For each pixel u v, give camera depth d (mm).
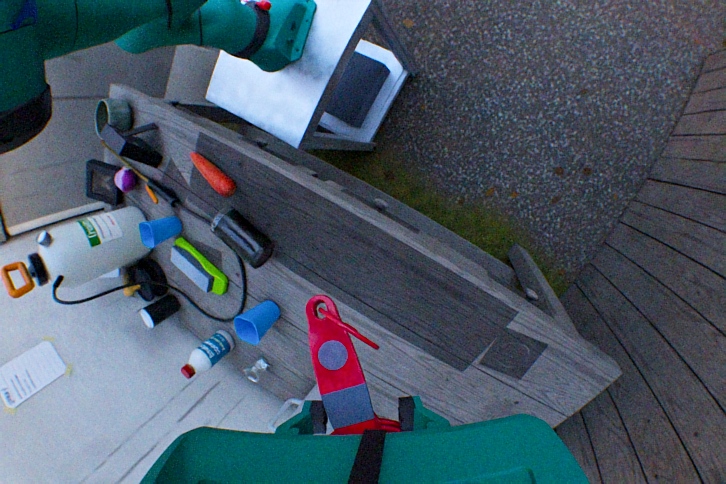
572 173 1000
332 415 156
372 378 608
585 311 952
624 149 875
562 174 1018
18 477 232
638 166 872
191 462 94
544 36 825
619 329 722
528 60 891
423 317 508
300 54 550
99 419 463
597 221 1026
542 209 1101
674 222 636
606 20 691
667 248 640
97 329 639
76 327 597
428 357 538
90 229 519
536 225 1135
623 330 702
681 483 270
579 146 949
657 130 781
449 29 941
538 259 1184
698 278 480
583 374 441
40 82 120
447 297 478
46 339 503
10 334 429
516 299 454
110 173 622
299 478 94
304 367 669
